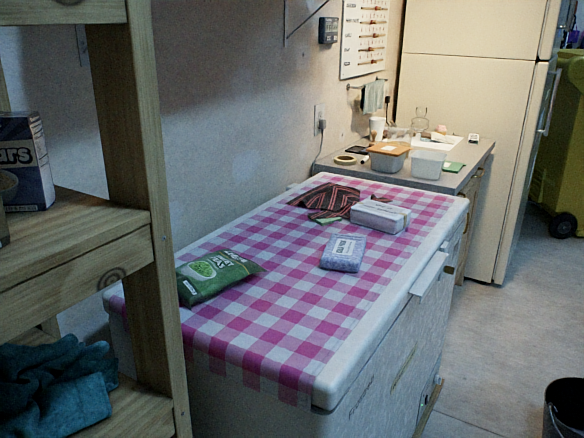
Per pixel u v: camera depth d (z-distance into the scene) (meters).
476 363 2.268
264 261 1.252
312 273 1.198
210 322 1.003
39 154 0.654
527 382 2.149
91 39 0.625
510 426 1.915
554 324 2.560
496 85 2.496
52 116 1.018
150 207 0.680
